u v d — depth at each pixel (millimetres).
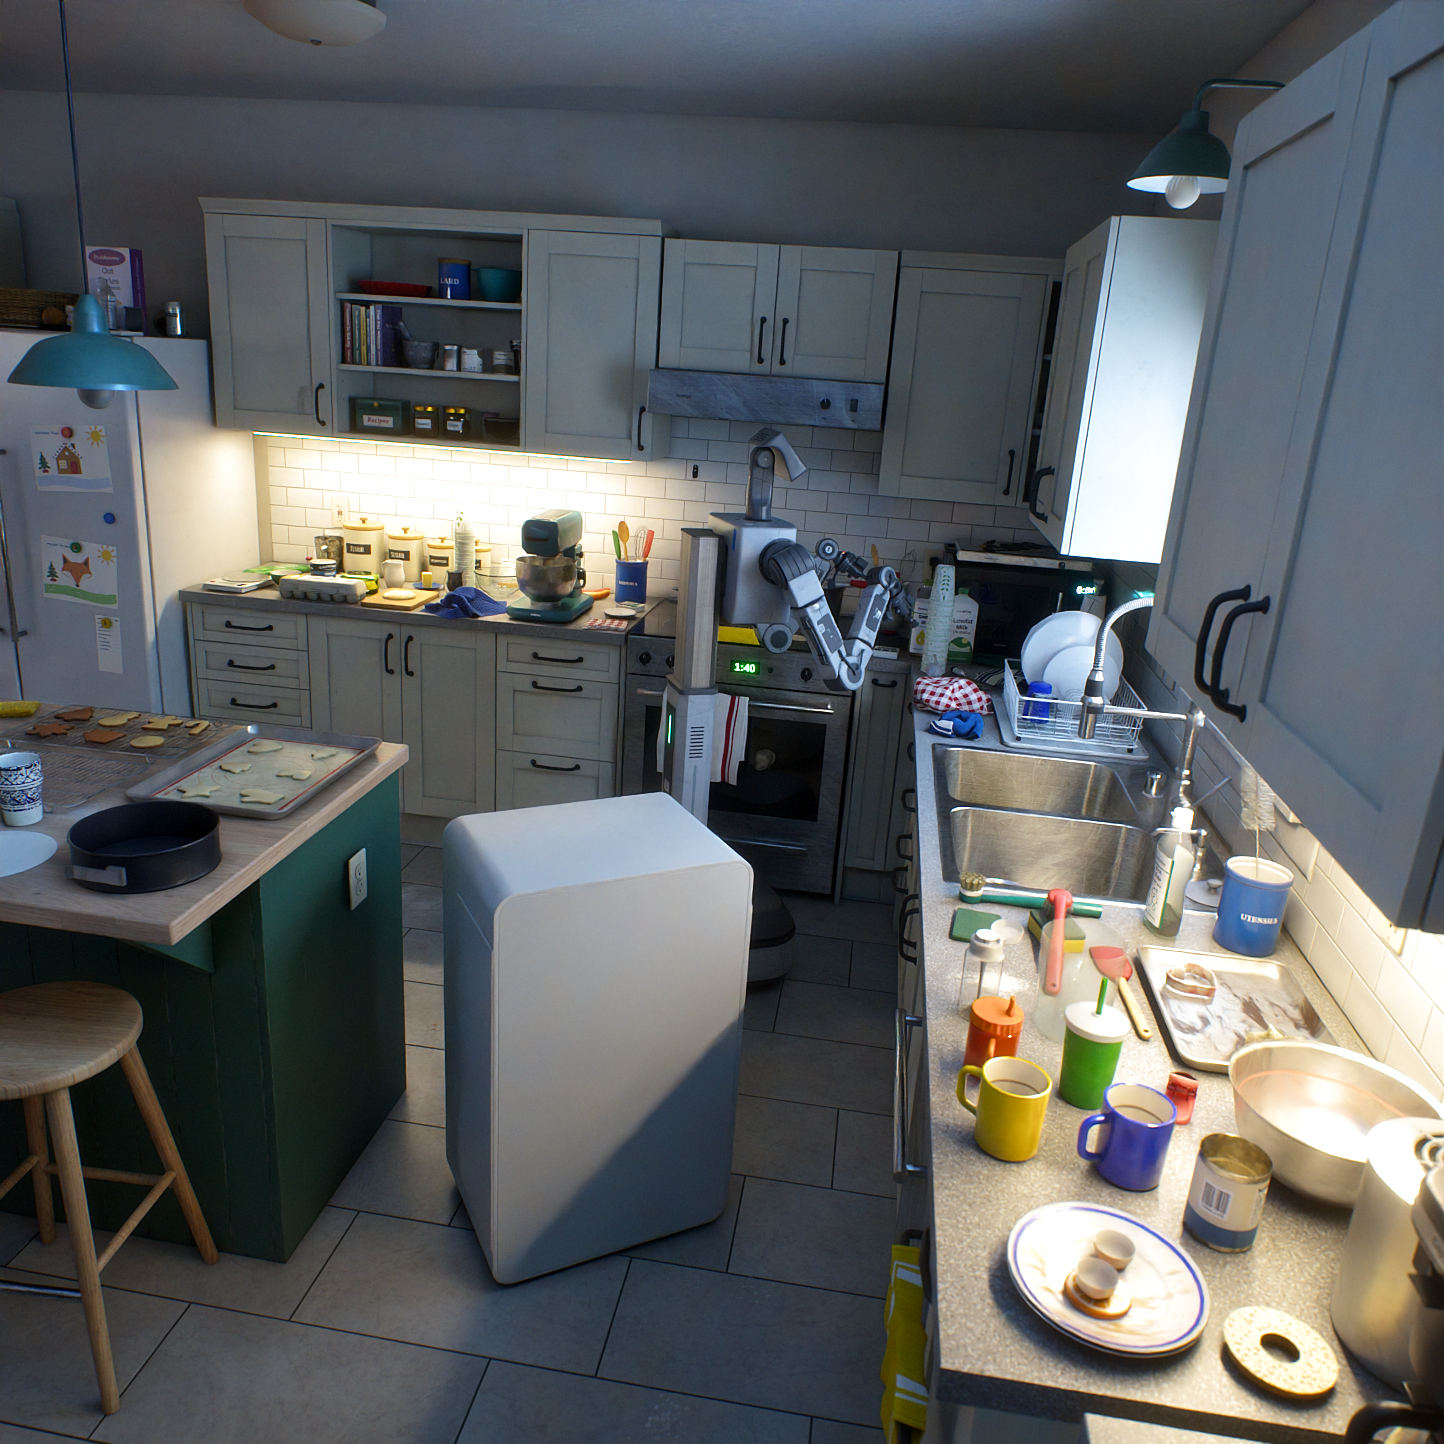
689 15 2747
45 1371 2000
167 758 2365
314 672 4015
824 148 3831
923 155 3793
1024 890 2054
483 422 4115
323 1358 2069
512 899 1992
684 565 3106
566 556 4030
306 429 4032
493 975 2020
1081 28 2633
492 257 4056
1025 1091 1384
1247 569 1344
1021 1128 1321
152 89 4009
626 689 3813
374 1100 2642
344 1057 2452
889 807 3843
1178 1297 1133
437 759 4051
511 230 3732
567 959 2081
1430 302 959
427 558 4459
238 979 2088
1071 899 1882
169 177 4182
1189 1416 1029
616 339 3792
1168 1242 1194
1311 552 1170
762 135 3848
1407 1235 1027
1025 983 1743
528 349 3836
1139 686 3233
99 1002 2018
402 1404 1990
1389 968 1587
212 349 3998
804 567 2922
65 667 3942
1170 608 1708
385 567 4496
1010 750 2831
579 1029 2140
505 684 3921
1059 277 3531
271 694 4066
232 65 3571
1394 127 1069
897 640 3859
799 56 3044
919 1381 1252
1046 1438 1060
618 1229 2334
